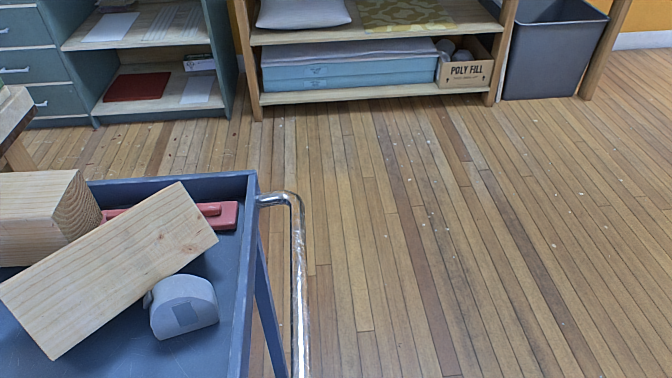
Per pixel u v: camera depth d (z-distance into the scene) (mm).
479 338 1371
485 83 2309
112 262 466
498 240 1674
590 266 1572
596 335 1371
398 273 1566
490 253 1626
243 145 2173
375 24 2148
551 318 1419
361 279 1550
